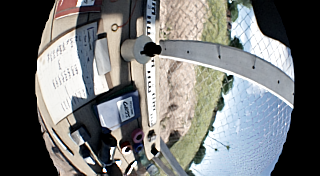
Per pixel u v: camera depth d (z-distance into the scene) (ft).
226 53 0.994
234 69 0.950
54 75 0.220
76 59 0.434
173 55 1.775
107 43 0.678
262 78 0.573
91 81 0.621
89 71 0.583
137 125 1.296
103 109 0.728
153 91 1.282
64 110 0.353
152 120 1.438
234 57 0.908
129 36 0.860
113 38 0.713
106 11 0.536
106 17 0.565
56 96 0.257
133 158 1.392
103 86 0.745
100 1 0.407
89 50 0.531
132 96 1.006
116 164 0.966
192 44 1.396
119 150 1.124
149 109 1.311
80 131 0.511
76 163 0.372
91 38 0.511
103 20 0.553
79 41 0.412
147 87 1.174
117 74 0.868
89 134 0.626
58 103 0.281
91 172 0.584
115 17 0.641
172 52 1.775
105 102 0.738
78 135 0.481
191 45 1.416
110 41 0.697
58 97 0.283
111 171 0.766
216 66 1.175
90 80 0.610
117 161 1.023
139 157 1.541
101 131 0.799
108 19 0.591
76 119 0.502
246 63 0.771
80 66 0.488
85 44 0.477
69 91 0.412
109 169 0.783
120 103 0.892
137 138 1.295
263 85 0.568
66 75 0.362
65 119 0.364
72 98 0.448
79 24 0.354
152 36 1.004
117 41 0.759
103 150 0.656
